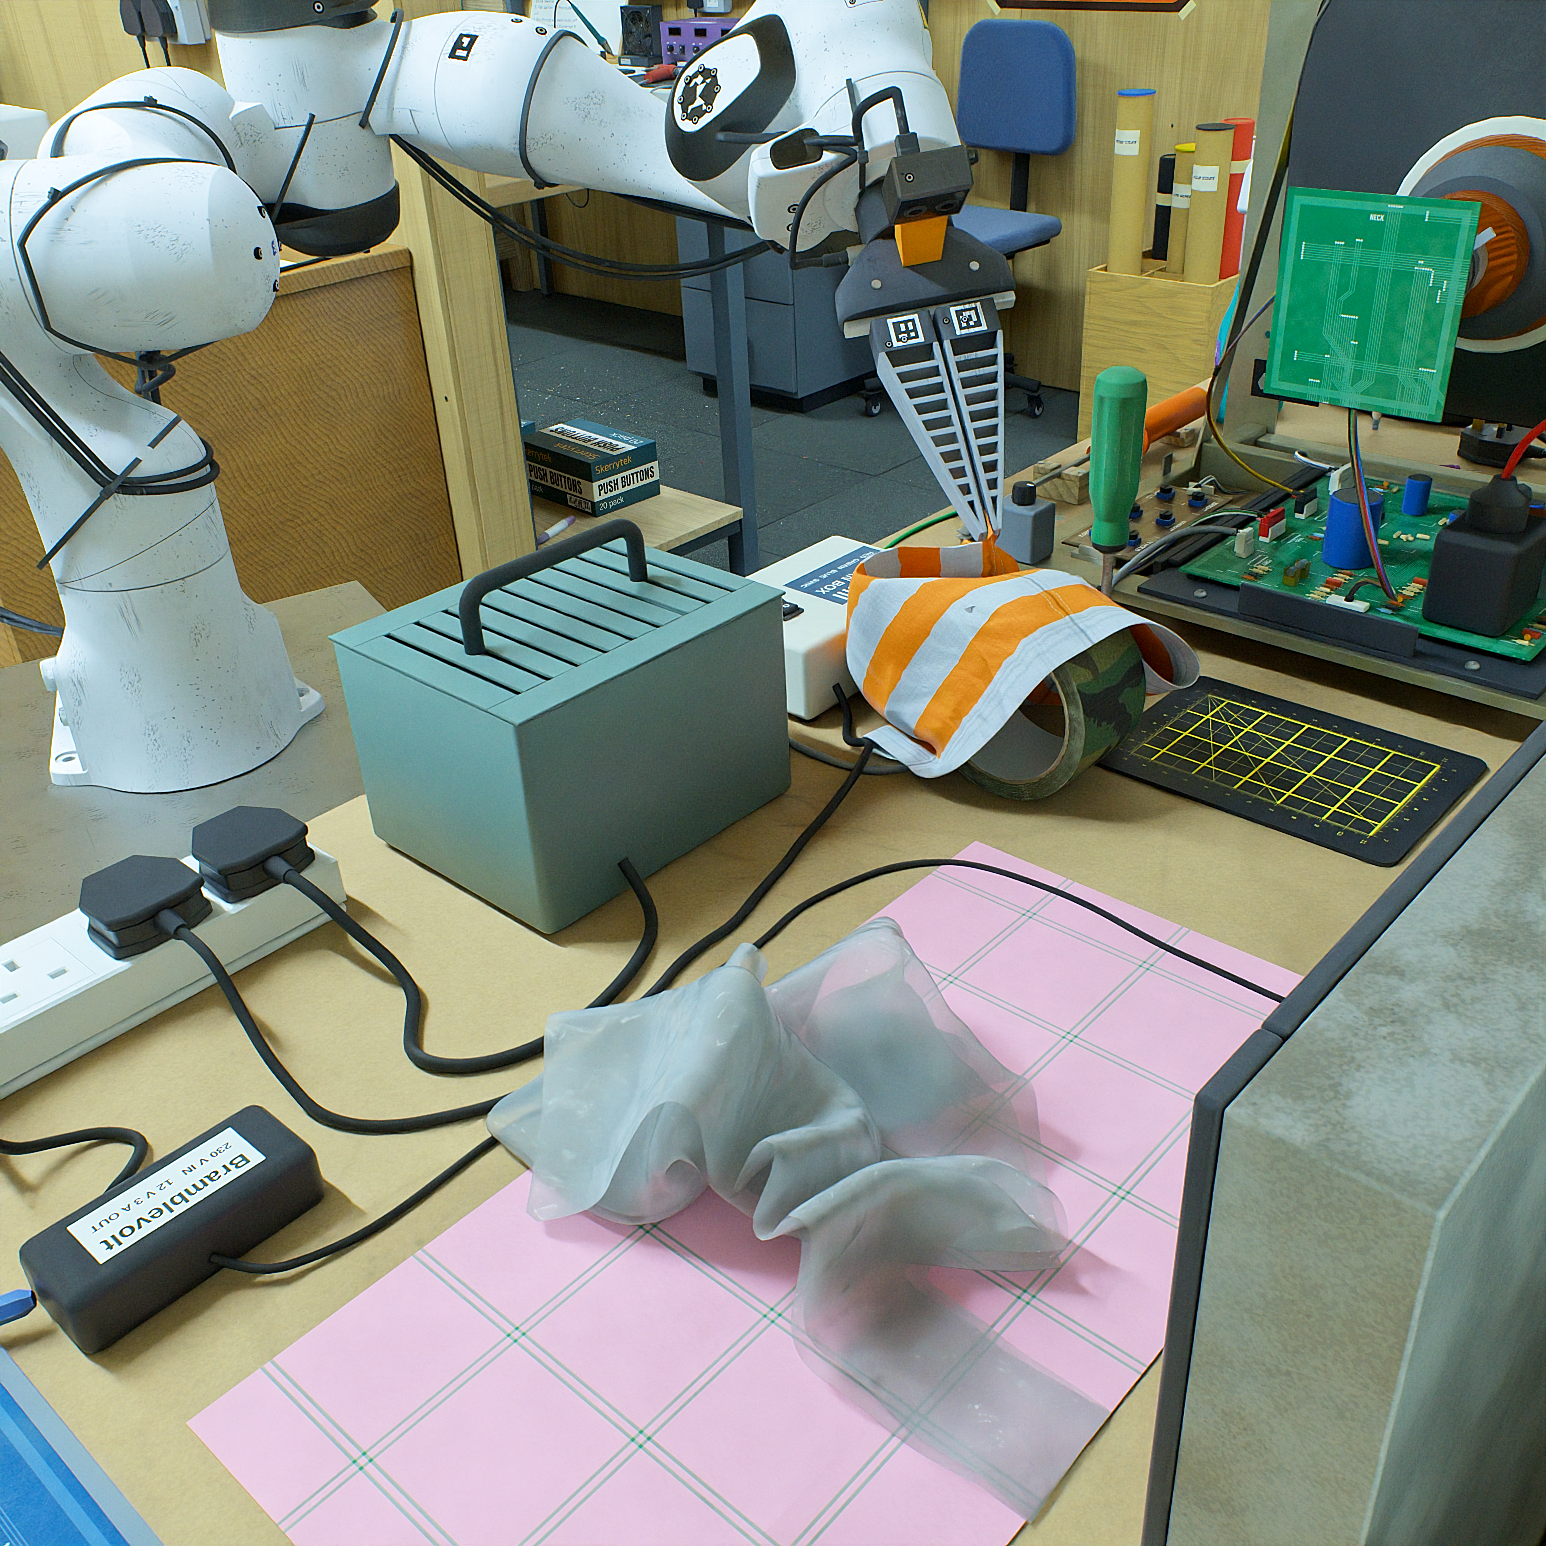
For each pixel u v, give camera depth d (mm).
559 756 702
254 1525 484
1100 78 3709
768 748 819
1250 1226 184
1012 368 4133
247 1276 571
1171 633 787
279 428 1921
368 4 1107
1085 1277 552
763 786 826
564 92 1080
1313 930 725
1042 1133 615
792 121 932
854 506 3457
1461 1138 174
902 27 906
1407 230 774
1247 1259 187
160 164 880
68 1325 536
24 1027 658
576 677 713
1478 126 897
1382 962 202
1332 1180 173
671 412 4129
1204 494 1101
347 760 1050
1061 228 3786
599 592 797
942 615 810
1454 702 910
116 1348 546
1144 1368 518
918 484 3562
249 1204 570
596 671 717
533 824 706
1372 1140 174
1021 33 3690
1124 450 835
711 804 797
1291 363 843
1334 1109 179
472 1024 692
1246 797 824
